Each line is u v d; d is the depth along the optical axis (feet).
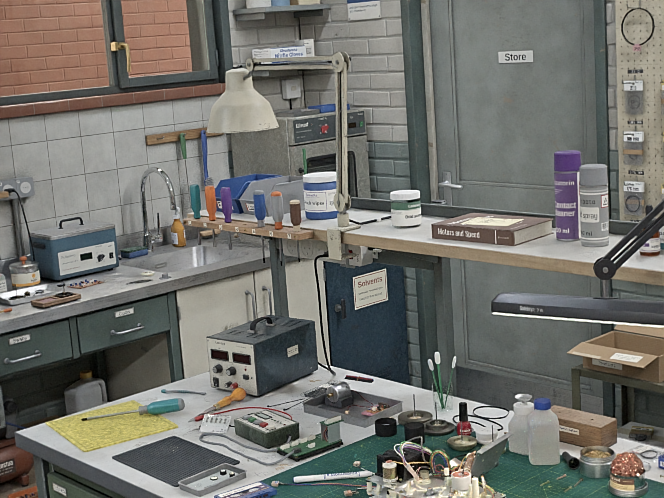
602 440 7.316
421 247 7.476
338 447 7.712
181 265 15.352
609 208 13.632
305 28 17.027
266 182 9.258
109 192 15.083
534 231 7.291
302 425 8.190
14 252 14.224
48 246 13.654
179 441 7.987
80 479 8.146
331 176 8.549
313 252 9.302
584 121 14.036
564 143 14.352
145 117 15.359
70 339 12.660
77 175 14.732
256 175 9.673
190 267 15.453
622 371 12.586
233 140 16.249
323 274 15.219
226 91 8.938
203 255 15.497
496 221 7.464
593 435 7.337
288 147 15.400
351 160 16.143
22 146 14.165
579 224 7.147
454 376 8.674
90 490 8.024
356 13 16.163
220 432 8.135
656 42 12.704
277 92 16.946
